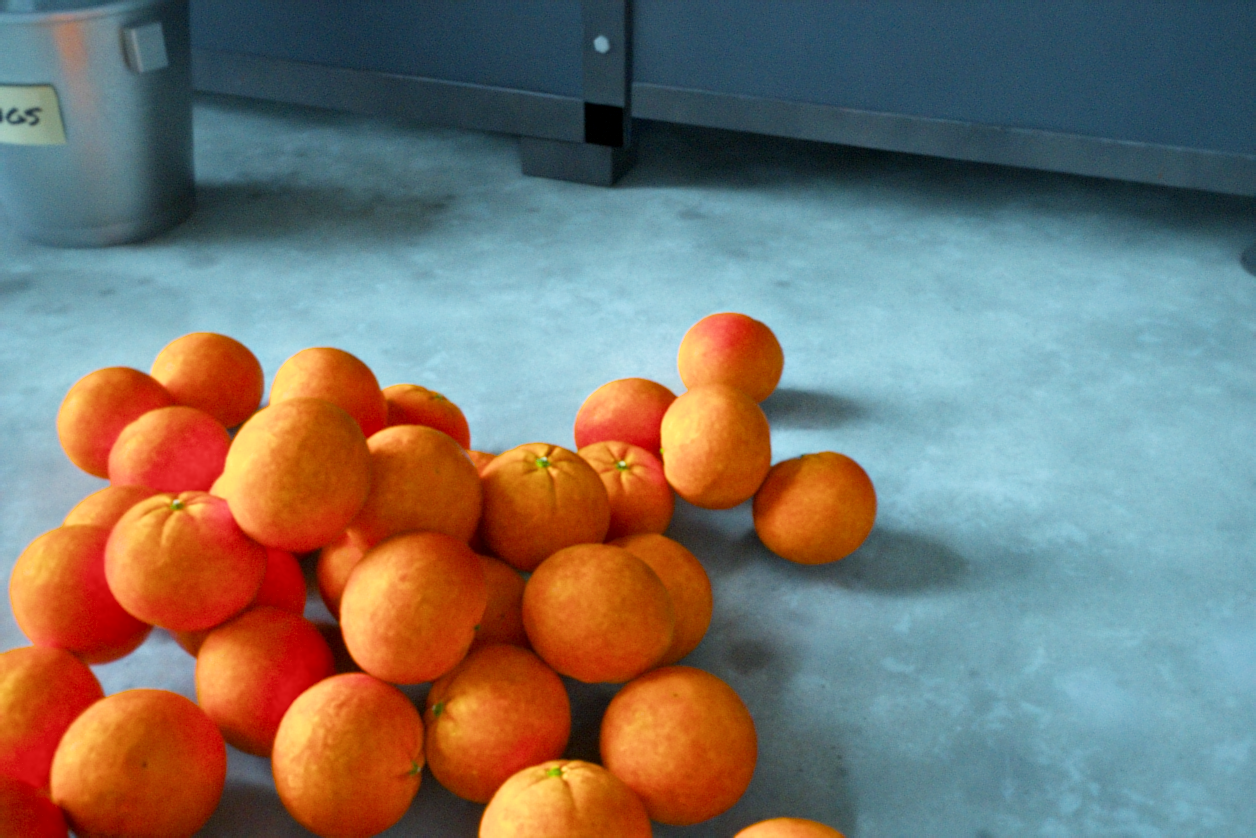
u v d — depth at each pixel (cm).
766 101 109.4
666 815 55.2
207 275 103.9
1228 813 58.2
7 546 74.3
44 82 98.9
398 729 54.7
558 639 56.5
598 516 64.4
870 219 113.4
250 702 57.0
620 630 56.1
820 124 108.7
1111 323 97.2
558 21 113.1
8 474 80.4
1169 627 68.6
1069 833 57.2
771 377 83.6
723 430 68.6
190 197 113.3
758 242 109.3
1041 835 57.1
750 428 69.1
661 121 134.5
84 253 107.3
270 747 58.1
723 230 111.4
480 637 60.6
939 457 82.1
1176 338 95.2
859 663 66.2
